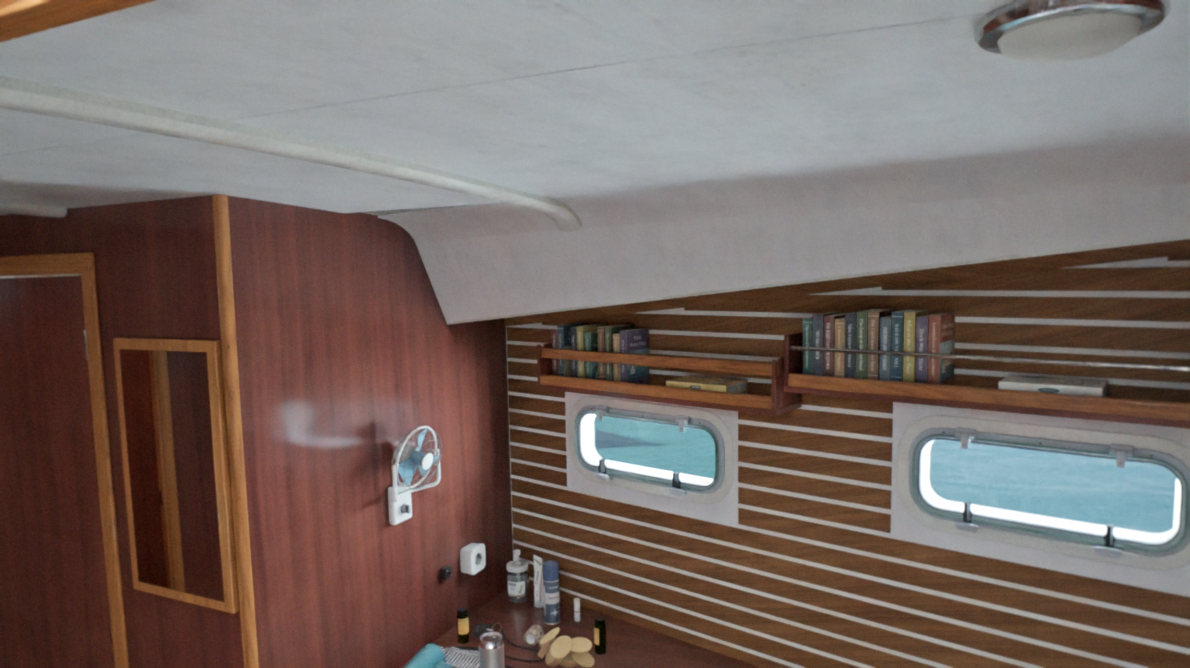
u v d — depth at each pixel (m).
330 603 1.937
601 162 1.263
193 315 1.689
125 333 1.793
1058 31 0.560
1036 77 0.771
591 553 2.502
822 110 0.915
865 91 0.828
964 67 0.737
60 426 1.933
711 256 1.701
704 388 2.032
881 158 1.219
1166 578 1.519
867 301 1.858
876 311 1.751
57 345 1.907
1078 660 1.628
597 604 2.504
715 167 1.306
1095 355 1.564
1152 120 0.953
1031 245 1.329
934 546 1.808
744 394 1.940
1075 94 0.837
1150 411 1.396
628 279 1.868
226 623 1.738
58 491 1.964
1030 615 1.686
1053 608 1.652
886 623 1.893
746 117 0.951
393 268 2.132
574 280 1.967
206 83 0.761
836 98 0.858
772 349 2.030
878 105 0.890
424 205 1.808
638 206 1.699
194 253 1.669
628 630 2.371
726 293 2.096
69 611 1.995
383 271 2.095
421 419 2.258
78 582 1.964
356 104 0.866
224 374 1.647
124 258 1.770
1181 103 0.871
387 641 2.138
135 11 0.552
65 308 1.879
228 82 0.759
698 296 2.154
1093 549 1.592
